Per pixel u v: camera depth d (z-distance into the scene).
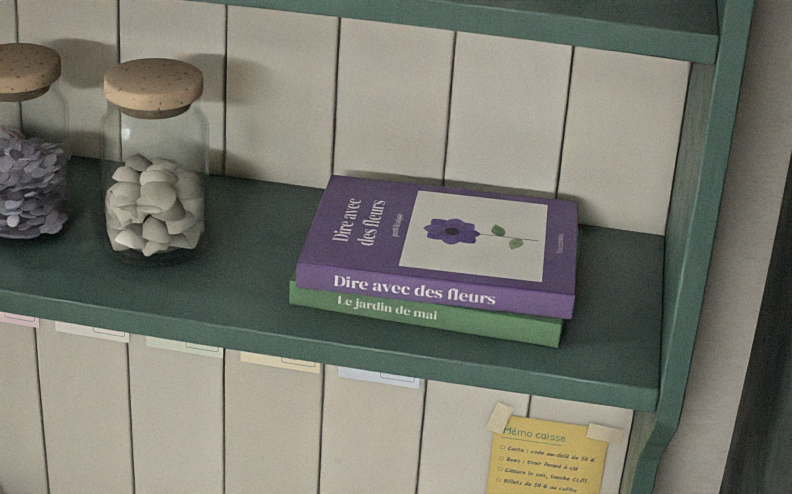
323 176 1.230
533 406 1.299
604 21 0.878
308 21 1.168
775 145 1.178
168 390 1.365
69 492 1.449
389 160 1.212
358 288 1.038
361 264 1.039
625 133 1.163
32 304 1.053
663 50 0.879
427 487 1.362
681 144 1.140
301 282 1.042
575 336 1.047
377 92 1.186
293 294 1.057
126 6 1.190
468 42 1.152
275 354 1.033
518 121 1.175
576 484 1.329
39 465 1.440
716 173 0.910
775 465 0.975
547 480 1.332
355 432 1.347
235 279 1.089
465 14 0.892
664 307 1.077
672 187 1.212
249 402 1.354
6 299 1.055
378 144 1.207
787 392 0.972
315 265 1.035
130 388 1.373
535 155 1.187
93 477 1.434
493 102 1.172
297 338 1.024
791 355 0.979
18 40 1.228
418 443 1.341
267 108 1.210
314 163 1.226
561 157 1.218
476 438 1.326
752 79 1.155
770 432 1.023
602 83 1.147
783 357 1.015
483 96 1.171
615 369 1.011
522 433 1.312
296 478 1.385
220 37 1.188
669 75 1.134
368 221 1.099
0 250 1.105
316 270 1.035
